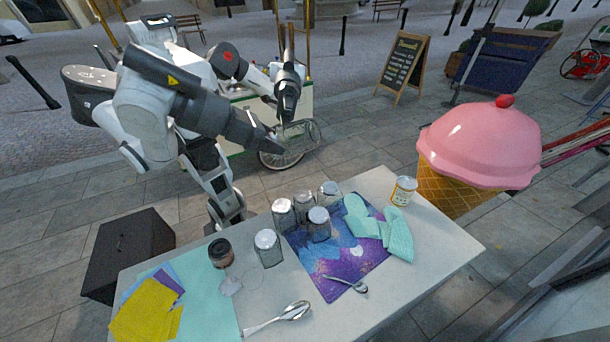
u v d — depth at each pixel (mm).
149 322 545
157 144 429
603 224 1690
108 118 530
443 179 966
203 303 591
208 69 708
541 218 1758
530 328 1221
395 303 574
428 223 754
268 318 561
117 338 531
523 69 2984
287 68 643
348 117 3183
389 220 748
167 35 607
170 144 455
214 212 1130
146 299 582
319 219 640
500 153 794
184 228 1834
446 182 963
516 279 1418
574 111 3027
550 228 1685
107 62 638
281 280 631
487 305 1314
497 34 3049
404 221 732
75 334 1295
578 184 1940
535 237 1634
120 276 661
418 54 2905
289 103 538
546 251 1549
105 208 2044
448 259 656
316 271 643
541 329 1215
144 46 328
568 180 2055
